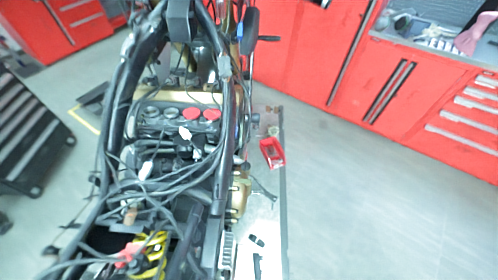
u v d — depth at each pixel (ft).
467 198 6.236
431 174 6.692
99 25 10.765
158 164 2.208
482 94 5.036
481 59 4.782
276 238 3.458
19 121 5.391
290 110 8.311
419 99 5.979
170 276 1.158
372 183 6.511
